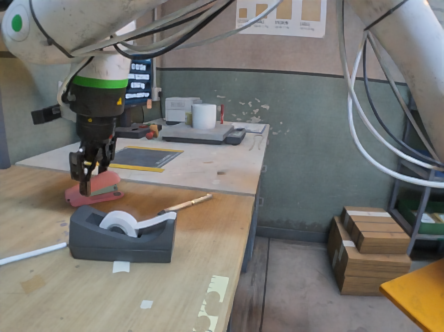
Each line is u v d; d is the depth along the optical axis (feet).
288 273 5.329
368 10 1.100
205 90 6.039
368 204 5.964
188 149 3.287
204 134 3.501
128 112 4.178
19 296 0.844
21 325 0.720
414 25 1.002
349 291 4.589
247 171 2.519
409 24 1.010
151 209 1.679
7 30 0.789
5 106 2.350
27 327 0.718
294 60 5.446
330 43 5.178
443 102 1.075
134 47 0.907
